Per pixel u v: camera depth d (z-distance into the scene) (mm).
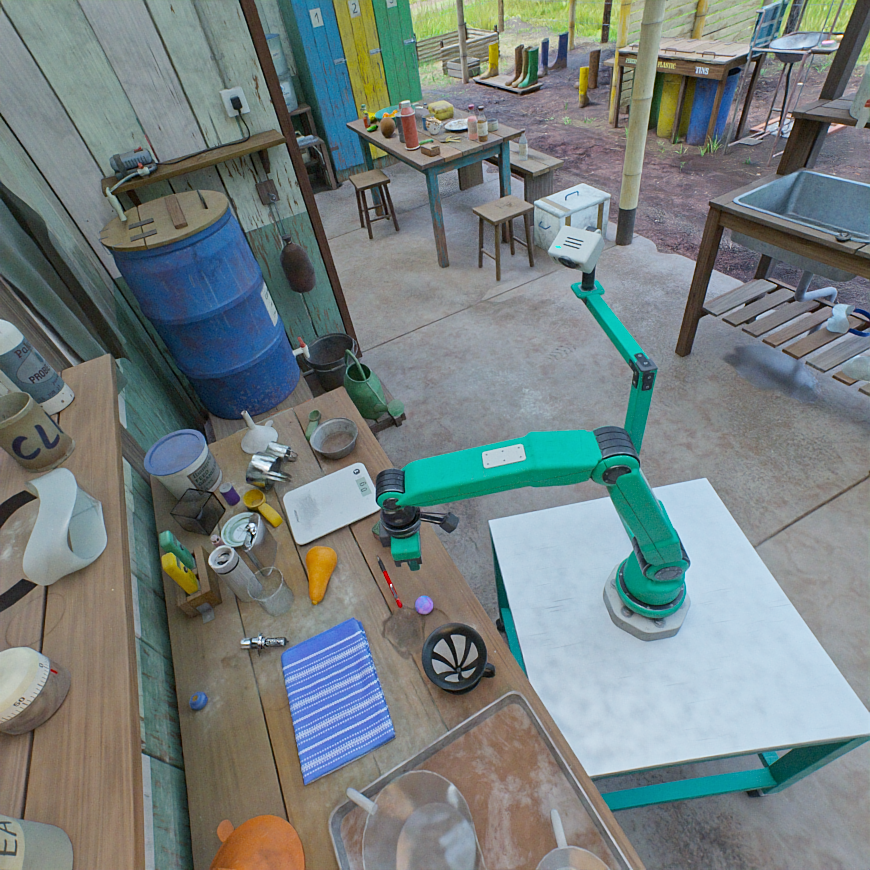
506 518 1360
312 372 3037
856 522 1893
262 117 2127
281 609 1099
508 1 10877
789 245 1932
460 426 2543
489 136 3291
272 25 4558
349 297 3582
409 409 2685
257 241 2409
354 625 1024
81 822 445
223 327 1895
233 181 2217
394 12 4548
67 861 419
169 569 1020
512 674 938
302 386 2298
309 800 850
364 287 3648
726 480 2097
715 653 1056
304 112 5050
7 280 1187
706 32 5168
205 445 1321
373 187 3893
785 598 1112
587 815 779
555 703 1035
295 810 844
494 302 3265
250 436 1441
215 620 1105
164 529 1304
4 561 659
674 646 1077
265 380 2120
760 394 2393
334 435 1446
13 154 1715
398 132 3439
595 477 768
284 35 4635
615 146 4785
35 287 1234
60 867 411
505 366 2811
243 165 2198
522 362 2813
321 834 817
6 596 576
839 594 1728
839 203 2089
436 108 3658
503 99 6423
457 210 4323
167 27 1848
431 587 1083
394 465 2428
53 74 1793
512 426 2490
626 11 4588
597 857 748
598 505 1345
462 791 824
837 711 963
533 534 1314
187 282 1747
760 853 1329
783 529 1918
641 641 1093
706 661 1048
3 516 685
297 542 1193
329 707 935
